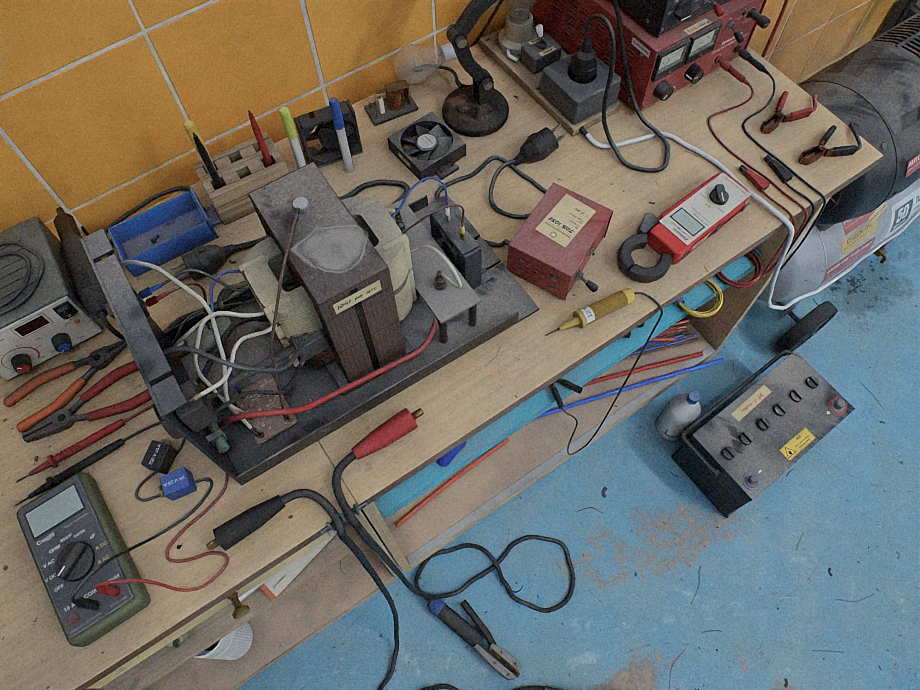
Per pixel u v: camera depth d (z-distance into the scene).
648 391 1.533
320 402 0.750
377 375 0.808
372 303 0.674
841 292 1.792
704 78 1.047
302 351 0.711
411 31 1.058
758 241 0.917
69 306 0.787
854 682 1.373
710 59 1.012
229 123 0.989
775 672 1.386
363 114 1.021
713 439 1.432
